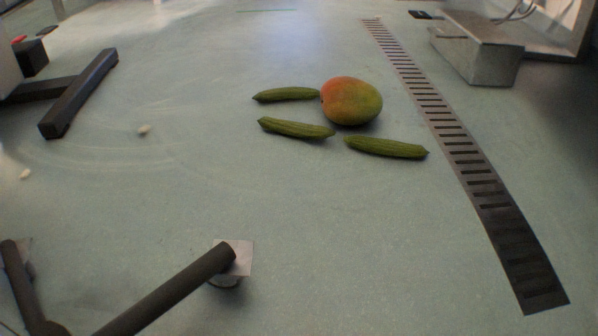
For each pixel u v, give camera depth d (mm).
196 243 593
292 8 1609
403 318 475
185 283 406
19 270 411
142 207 659
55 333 307
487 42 904
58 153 803
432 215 620
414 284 516
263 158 758
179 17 1593
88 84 995
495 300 479
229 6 1684
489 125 836
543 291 477
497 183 674
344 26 1392
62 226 622
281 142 799
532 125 836
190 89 1009
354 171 718
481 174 697
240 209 650
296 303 504
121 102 977
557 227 574
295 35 1315
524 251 541
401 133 814
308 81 1017
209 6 1710
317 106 911
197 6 1728
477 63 944
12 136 880
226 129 845
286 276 540
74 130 879
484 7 1755
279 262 561
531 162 721
